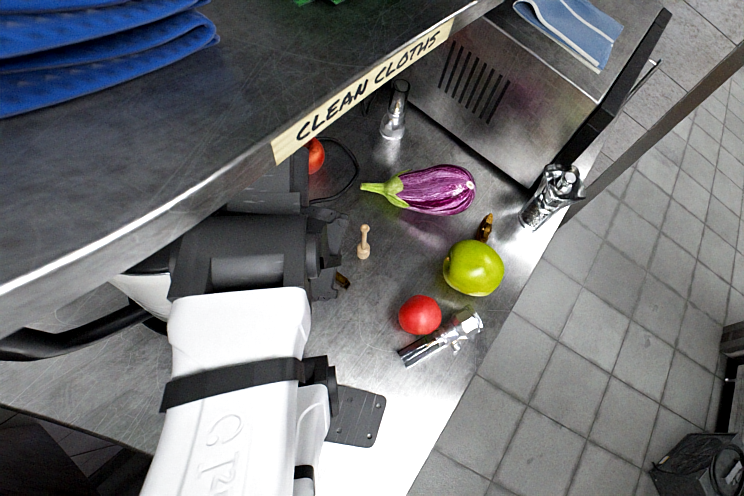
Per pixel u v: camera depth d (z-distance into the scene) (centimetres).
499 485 125.1
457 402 55.3
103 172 13.5
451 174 60.8
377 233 62.0
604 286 187.9
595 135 62.6
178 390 16.8
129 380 40.4
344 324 53.1
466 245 59.8
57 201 12.7
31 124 13.4
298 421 31.3
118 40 14.8
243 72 17.8
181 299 18.7
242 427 17.0
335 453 45.2
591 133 62.7
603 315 179.7
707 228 246.1
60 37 12.7
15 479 46.1
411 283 60.9
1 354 30.8
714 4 92.8
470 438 128.7
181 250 19.8
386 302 57.6
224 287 20.8
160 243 14.7
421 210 62.8
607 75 62.8
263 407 17.8
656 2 88.1
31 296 12.0
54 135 13.5
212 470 15.9
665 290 204.7
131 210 13.3
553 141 67.2
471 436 129.2
